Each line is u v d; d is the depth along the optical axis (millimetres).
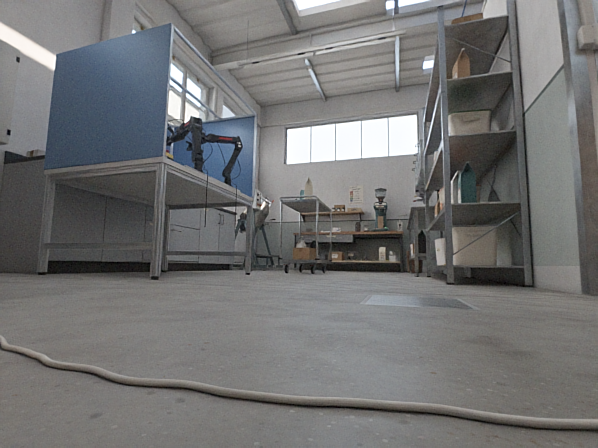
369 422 210
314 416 217
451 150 2251
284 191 7151
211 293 1097
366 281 2171
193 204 3309
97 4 3427
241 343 415
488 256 2033
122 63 2115
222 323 551
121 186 2584
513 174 2100
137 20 4102
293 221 7012
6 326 488
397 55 5439
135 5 3933
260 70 6128
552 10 1513
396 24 4586
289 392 258
